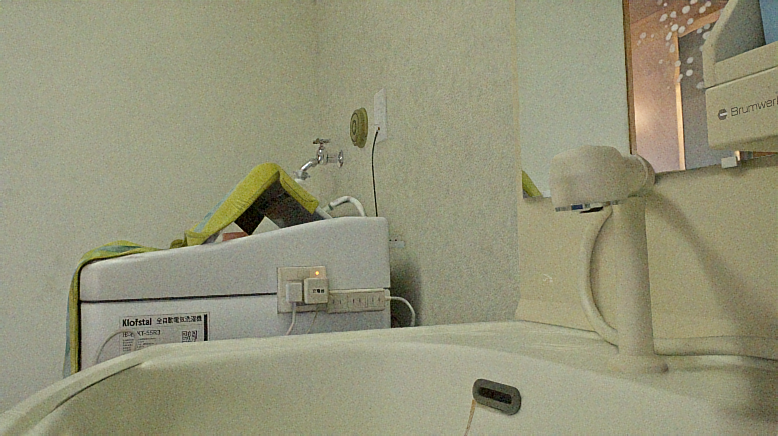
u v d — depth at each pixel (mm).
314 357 722
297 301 1154
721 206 577
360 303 1210
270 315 1177
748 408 396
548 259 834
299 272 1171
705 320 594
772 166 529
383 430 699
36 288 1829
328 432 692
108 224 1903
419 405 702
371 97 1605
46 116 1867
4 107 1833
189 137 1997
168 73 1989
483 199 1055
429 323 1268
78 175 1885
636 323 528
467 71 1107
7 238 1813
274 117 2090
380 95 1514
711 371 516
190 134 1999
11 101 1840
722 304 577
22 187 1834
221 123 2033
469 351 685
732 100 436
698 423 414
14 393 1793
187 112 2000
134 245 1314
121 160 1927
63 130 1880
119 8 1955
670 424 435
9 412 409
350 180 1783
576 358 596
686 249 616
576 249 778
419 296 1315
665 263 642
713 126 451
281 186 1266
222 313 1149
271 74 2097
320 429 691
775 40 431
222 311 1149
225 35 2056
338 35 1894
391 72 1467
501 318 1001
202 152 2007
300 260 1202
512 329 833
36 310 1825
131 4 1967
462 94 1125
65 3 1905
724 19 459
